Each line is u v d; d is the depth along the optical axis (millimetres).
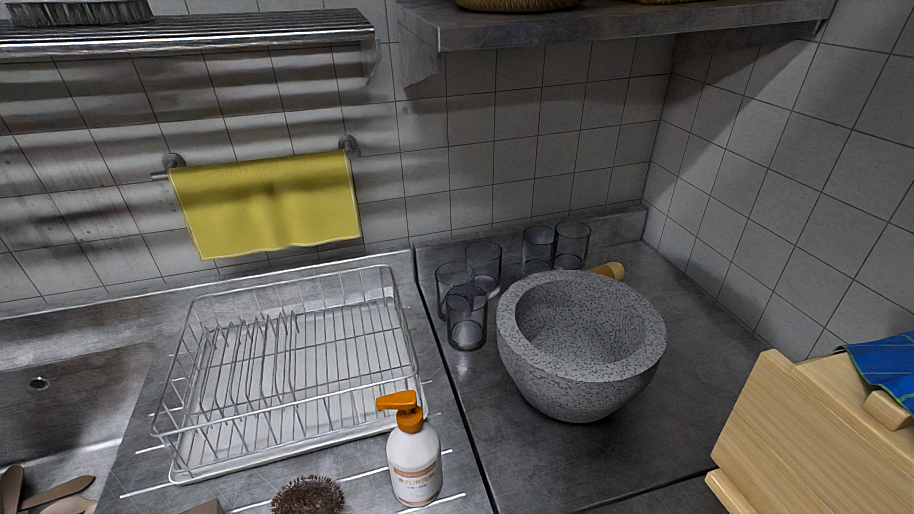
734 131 862
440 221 1027
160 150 794
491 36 553
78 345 906
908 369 380
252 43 529
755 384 448
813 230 750
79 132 749
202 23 592
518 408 758
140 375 945
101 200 812
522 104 929
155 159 800
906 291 643
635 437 711
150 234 867
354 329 918
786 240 798
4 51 476
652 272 1063
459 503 632
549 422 735
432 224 1025
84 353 888
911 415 339
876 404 356
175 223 868
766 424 445
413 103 868
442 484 646
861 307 701
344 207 867
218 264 937
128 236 858
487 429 726
